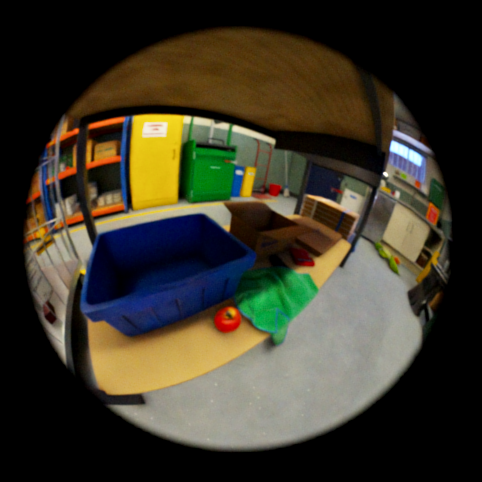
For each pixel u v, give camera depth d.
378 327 0.434
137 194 1.336
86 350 0.181
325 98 0.177
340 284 0.792
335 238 0.861
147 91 0.183
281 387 0.282
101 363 0.114
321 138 0.460
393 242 1.293
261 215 0.754
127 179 1.449
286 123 0.473
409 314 0.403
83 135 0.171
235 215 0.658
